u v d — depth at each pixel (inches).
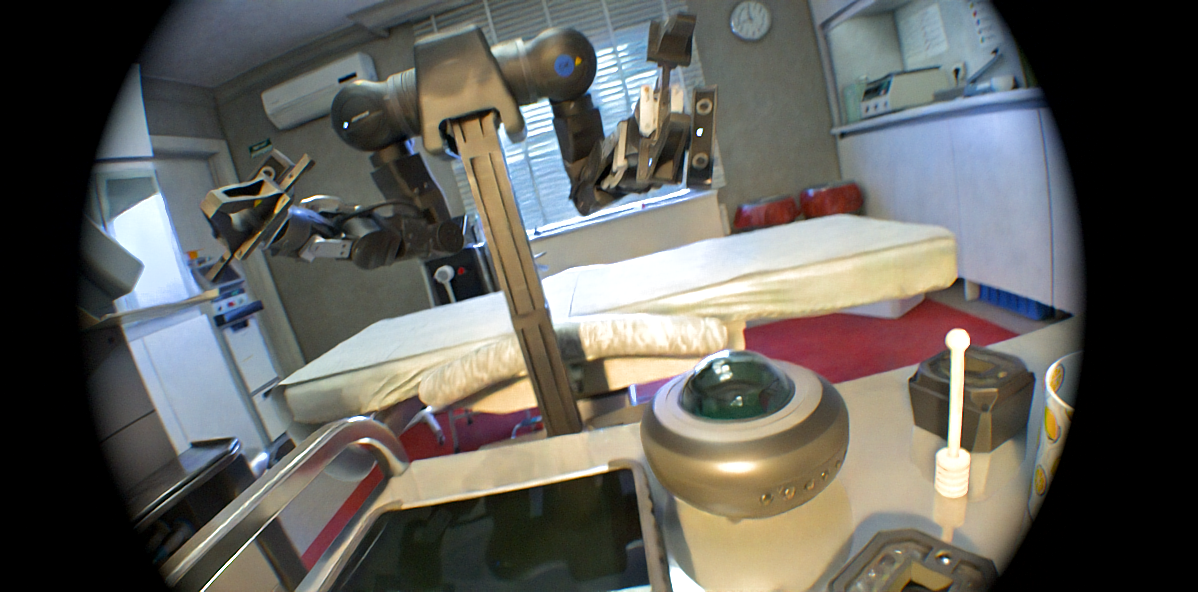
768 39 109.77
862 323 84.81
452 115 24.16
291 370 134.19
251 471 18.14
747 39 108.98
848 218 53.28
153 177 69.10
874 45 106.73
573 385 38.50
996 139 62.31
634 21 107.59
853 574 6.75
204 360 73.93
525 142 116.74
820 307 38.51
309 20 100.68
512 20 108.89
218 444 18.20
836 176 117.26
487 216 26.93
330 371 43.75
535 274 27.55
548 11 107.81
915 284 37.62
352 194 124.46
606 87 112.19
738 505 9.93
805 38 109.12
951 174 75.74
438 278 104.60
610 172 24.80
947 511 9.12
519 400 44.96
